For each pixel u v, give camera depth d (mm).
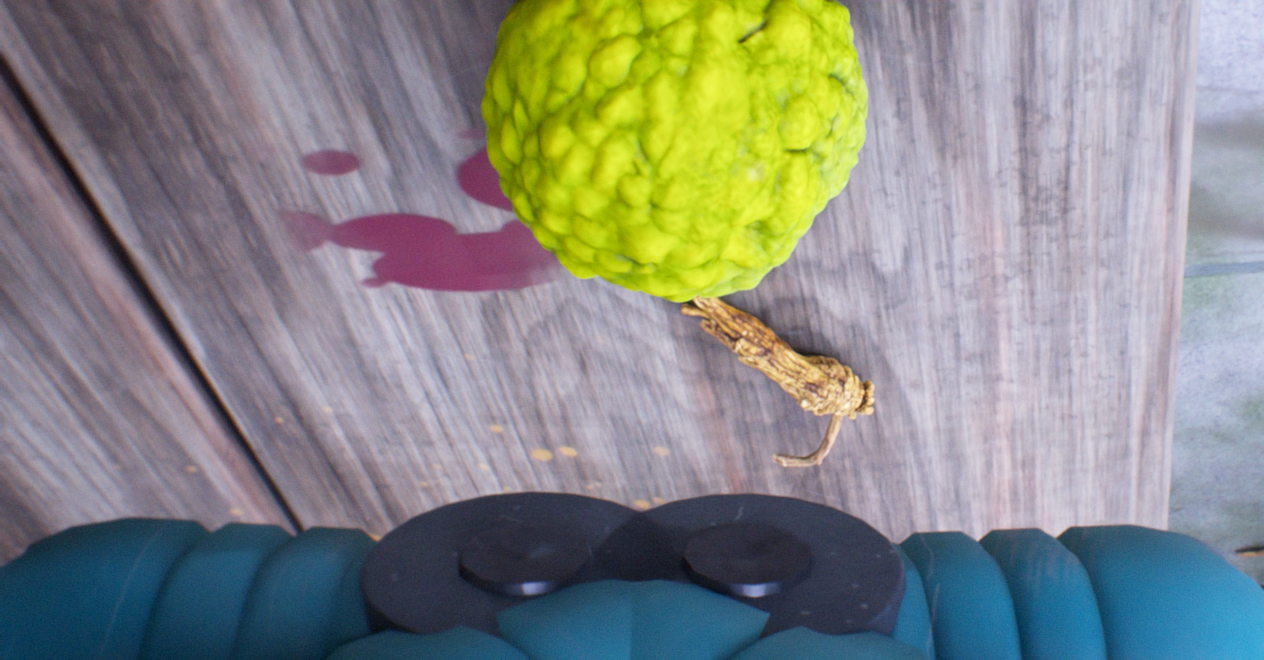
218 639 88
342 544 94
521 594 89
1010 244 353
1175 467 2041
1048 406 396
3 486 413
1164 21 309
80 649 87
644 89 251
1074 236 352
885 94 321
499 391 388
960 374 386
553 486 417
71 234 346
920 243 353
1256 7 1501
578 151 254
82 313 364
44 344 372
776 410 395
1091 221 349
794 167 261
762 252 269
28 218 342
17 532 429
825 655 84
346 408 392
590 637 85
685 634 85
